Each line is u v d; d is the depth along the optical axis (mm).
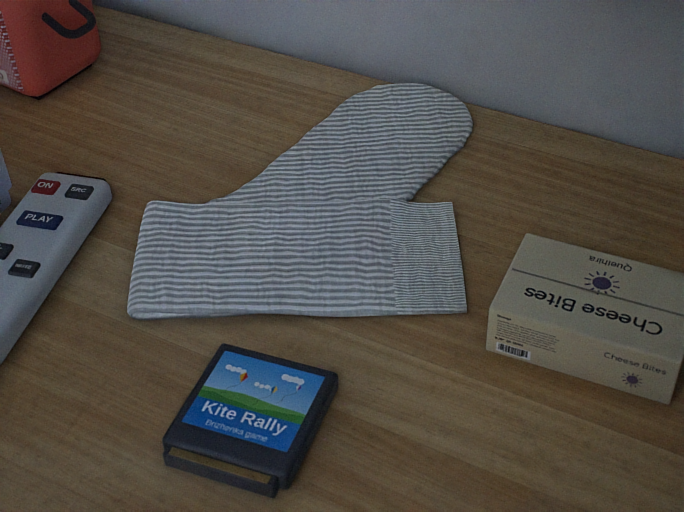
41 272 537
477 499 442
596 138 636
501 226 576
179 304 526
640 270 502
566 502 439
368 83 691
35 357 513
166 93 690
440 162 616
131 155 639
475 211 587
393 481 451
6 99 692
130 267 561
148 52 731
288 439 454
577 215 581
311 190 600
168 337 521
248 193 600
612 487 444
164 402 489
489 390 487
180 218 577
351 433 471
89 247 575
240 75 704
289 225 570
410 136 637
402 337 515
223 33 774
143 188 613
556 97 664
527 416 475
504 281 499
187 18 783
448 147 627
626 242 563
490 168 617
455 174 613
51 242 553
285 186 603
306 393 474
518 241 566
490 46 665
